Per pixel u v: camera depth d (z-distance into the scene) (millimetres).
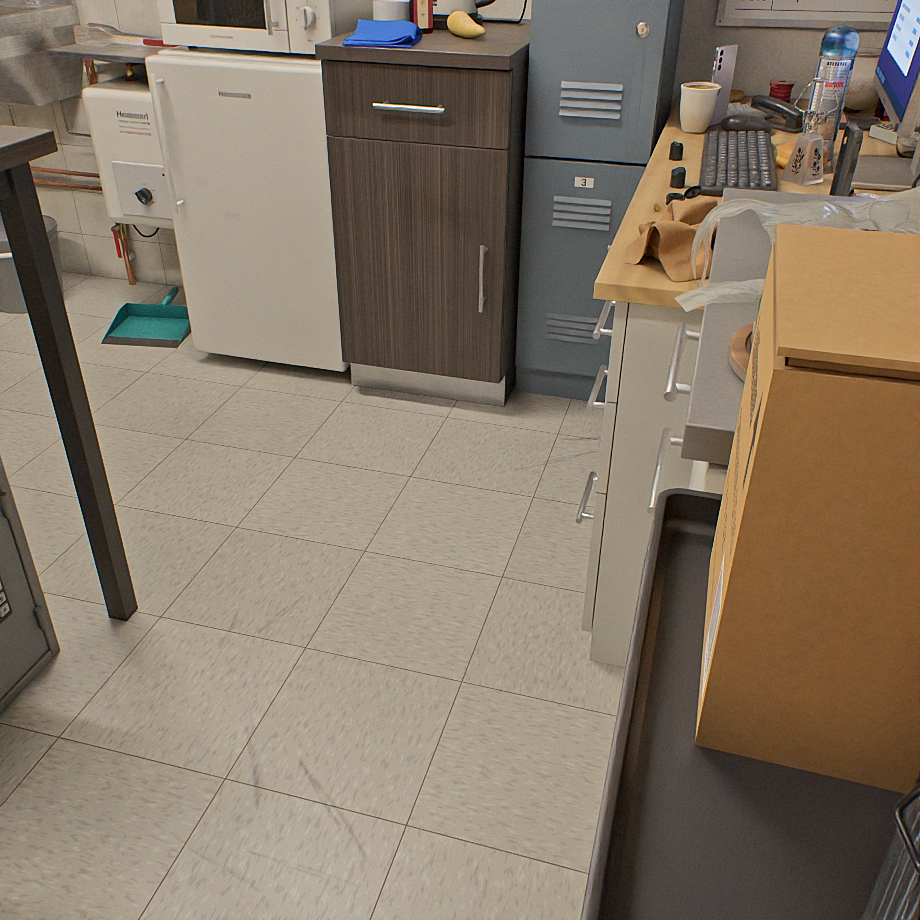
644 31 2001
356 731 1542
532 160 2210
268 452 2296
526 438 2364
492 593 1844
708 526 573
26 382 2604
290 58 2264
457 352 2390
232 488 2158
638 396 1384
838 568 362
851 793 411
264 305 2542
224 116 2289
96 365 2700
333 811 1411
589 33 2035
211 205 2428
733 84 2418
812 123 1658
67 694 1611
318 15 2182
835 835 393
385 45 2032
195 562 1922
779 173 1773
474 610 1800
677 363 909
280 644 1717
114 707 1586
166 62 2261
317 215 2356
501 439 2359
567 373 2511
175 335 2874
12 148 1268
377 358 2469
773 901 367
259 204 2386
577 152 2171
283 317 2545
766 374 353
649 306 1307
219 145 2333
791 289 368
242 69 2215
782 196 1088
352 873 1324
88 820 1398
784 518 357
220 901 1289
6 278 2931
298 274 2461
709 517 571
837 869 380
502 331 2337
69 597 1828
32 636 1621
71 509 2082
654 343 1333
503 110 2042
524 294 2394
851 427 330
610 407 1409
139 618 1776
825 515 351
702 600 519
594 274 2313
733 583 379
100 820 1398
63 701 1598
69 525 2031
